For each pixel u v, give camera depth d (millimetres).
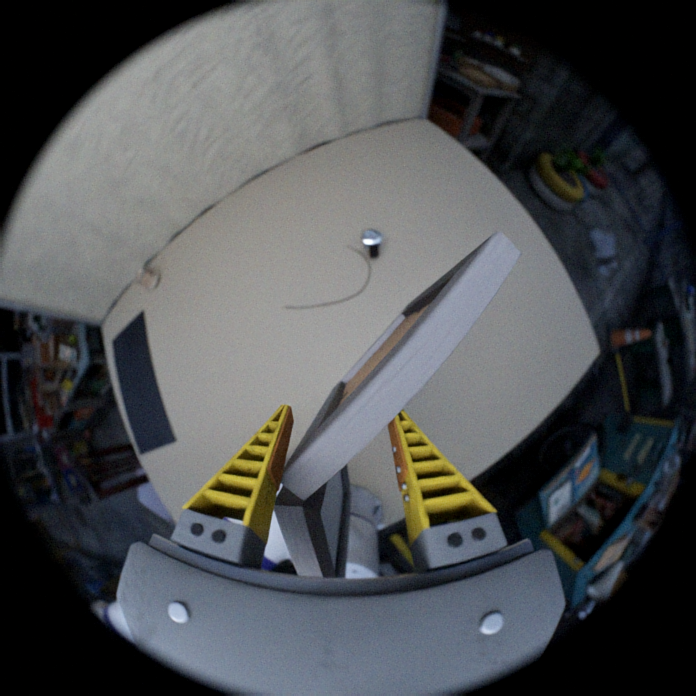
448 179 626
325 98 464
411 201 628
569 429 1027
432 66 360
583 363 538
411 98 545
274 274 641
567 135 788
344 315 615
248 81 296
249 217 668
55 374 796
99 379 1259
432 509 57
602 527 384
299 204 656
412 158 643
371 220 632
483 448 556
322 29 181
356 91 468
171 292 672
